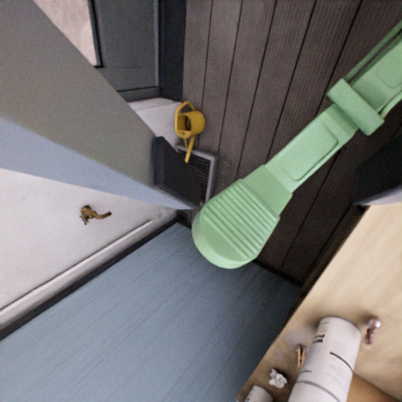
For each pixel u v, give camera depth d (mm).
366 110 51
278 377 587
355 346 378
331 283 389
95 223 1252
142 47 1176
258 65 1011
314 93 942
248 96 1098
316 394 318
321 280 398
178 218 1779
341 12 789
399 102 811
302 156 56
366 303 369
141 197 57
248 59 1024
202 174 1452
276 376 588
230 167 1346
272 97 1040
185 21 1106
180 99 1326
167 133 1361
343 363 351
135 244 1533
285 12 874
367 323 376
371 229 313
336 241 943
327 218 1156
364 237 323
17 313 1131
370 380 440
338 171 1026
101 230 1309
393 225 295
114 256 1502
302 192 1167
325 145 54
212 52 1099
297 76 948
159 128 1294
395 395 422
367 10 752
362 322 390
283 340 537
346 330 391
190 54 1166
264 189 57
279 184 59
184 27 1120
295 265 1408
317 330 419
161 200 61
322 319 434
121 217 1386
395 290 333
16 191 879
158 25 1173
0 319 1075
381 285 341
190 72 1212
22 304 1130
